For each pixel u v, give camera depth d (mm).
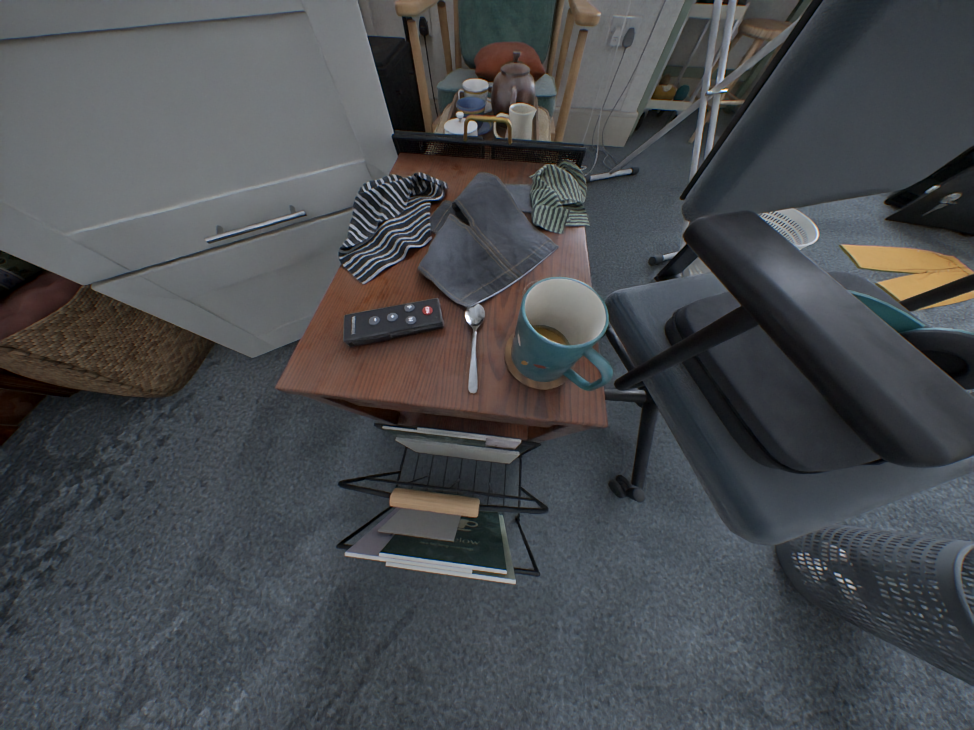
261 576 571
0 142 327
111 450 691
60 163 362
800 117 211
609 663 515
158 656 511
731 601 562
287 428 725
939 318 947
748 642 532
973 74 216
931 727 481
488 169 485
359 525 619
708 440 322
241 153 443
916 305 387
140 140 380
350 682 498
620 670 511
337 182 546
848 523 635
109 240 444
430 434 433
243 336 740
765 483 296
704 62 1653
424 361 289
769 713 487
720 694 497
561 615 548
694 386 352
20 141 333
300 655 514
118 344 638
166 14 312
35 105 319
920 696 500
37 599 548
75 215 406
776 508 284
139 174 405
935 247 1137
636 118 1403
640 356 397
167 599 551
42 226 395
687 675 509
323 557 589
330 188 548
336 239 645
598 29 1144
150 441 703
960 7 171
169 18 315
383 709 482
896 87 209
